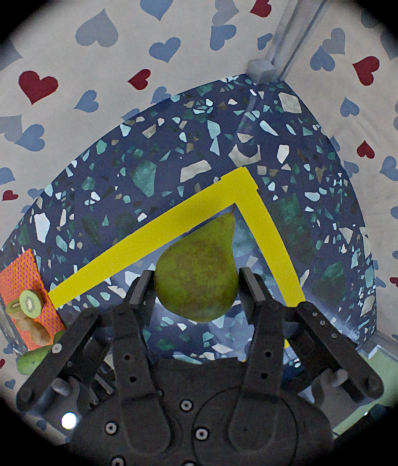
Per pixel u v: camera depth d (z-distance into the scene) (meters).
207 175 0.213
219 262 0.094
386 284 0.188
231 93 0.215
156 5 0.060
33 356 0.102
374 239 0.205
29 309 0.161
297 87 0.205
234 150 0.214
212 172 0.213
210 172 0.213
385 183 0.146
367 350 0.199
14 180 0.132
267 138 0.216
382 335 0.195
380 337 0.197
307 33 0.101
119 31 0.072
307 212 0.217
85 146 0.201
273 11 0.086
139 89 0.165
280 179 0.216
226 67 0.188
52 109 0.105
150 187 0.211
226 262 0.099
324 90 0.162
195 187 0.212
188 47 0.127
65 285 0.204
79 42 0.061
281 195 0.215
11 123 0.075
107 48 0.083
